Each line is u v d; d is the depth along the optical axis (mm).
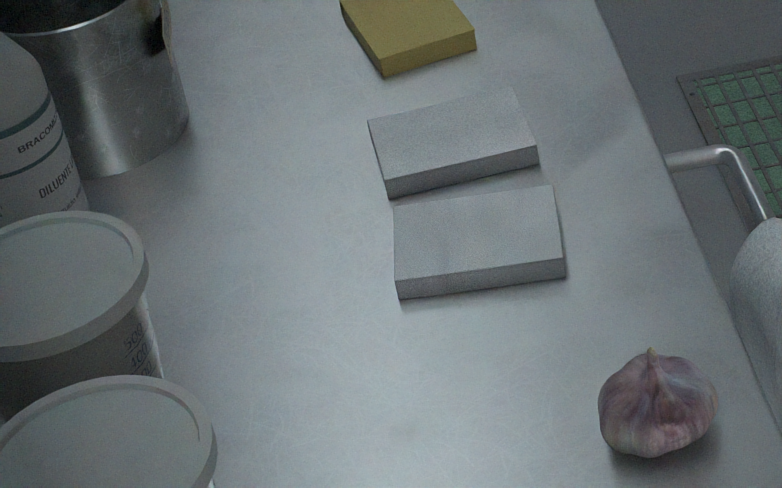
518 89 1130
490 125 1072
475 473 858
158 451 750
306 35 1218
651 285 957
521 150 1051
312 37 1215
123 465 746
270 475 875
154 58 1091
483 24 1201
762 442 851
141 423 766
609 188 1032
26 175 950
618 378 844
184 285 1008
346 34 1213
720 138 2600
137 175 1104
